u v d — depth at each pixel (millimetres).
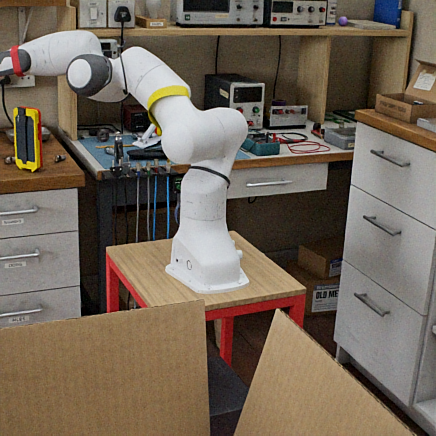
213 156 1689
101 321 559
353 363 2547
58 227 2084
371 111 2240
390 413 448
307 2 2560
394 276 2159
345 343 2453
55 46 1821
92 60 1725
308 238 3220
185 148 1598
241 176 2286
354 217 2332
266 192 2341
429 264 2001
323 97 2738
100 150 2289
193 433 603
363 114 2214
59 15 2411
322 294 2877
